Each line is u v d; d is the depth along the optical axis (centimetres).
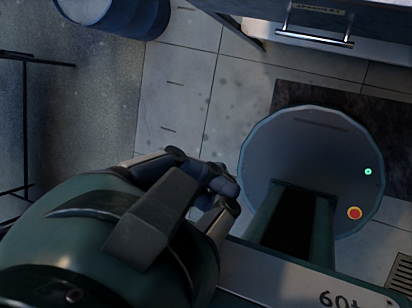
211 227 13.0
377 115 99.7
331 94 103.1
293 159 87.1
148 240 6.7
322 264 50.7
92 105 138.0
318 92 104.3
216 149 121.9
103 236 7.3
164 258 8.0
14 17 142.5
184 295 8.3
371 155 79.9
